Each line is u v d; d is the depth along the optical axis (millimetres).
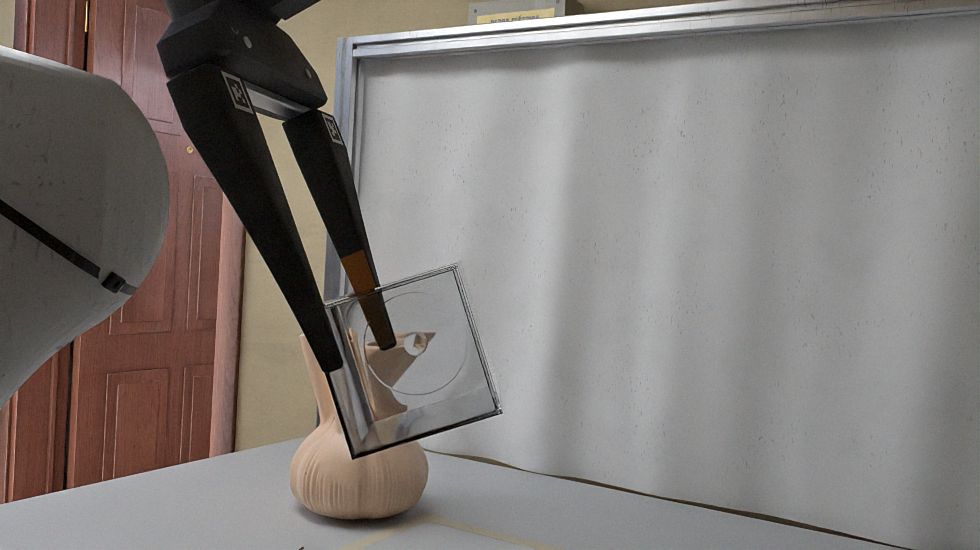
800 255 1265
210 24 387
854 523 1217
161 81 2726
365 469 1115
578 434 1439
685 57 1350
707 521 1239
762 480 1294
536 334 1466
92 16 2548
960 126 1151
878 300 1209
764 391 1290
